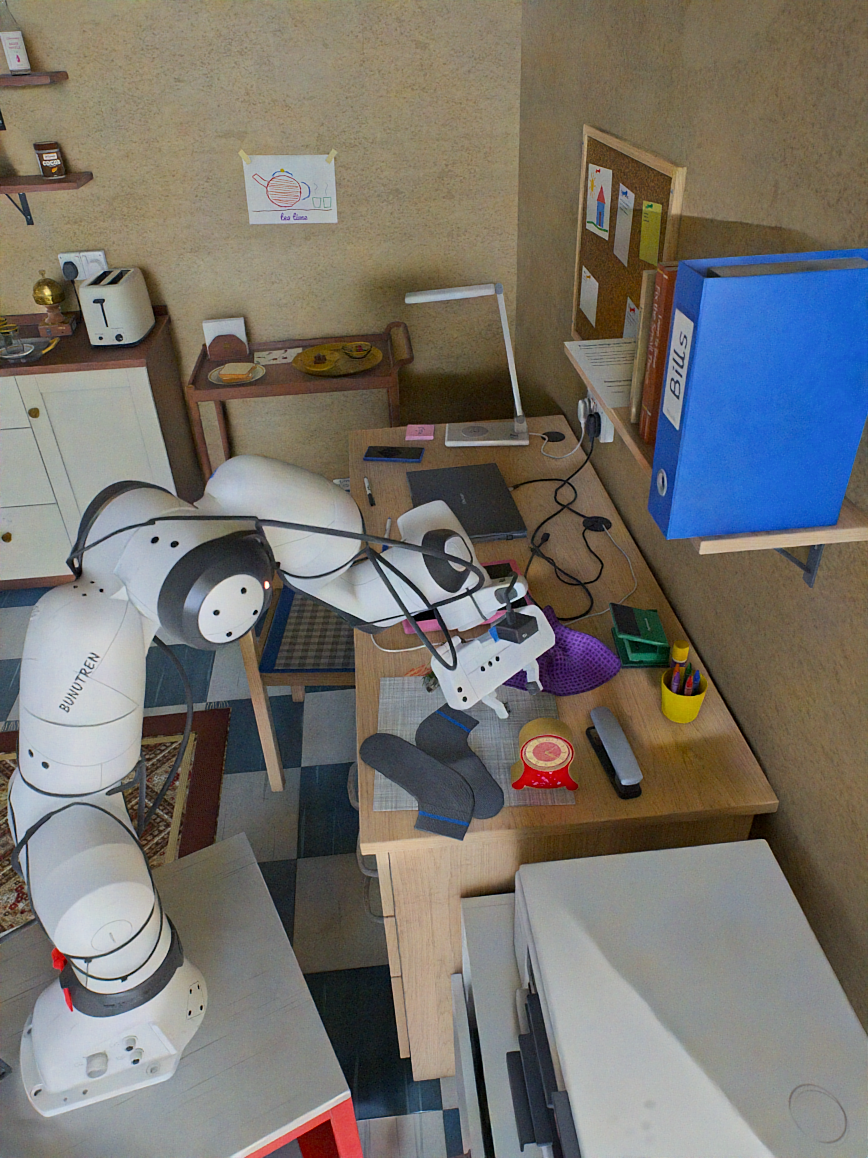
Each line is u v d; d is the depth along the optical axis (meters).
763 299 0.790
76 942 0.763
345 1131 1.009
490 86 2.643
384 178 2.765
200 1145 0.924
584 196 1.981
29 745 0.757
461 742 1.320
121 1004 0.934
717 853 1.069
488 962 1.157
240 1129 0.935
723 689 1.427
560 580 1.683
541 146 2.429
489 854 1.232
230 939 1.128
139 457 2.770
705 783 1.240
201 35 2.496
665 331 1.047
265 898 1.178
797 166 1.049
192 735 2.401
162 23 2.471
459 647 1.163
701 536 0.940
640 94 1.582
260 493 0.791
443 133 2.706
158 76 2.544
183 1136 0.932
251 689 2.010
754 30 1.128
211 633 0.728
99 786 0.782
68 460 2.752
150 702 2.530
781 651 1.203
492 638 1.164
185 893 1.190
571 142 2.099
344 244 2.871
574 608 1.608
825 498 0.925
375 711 1.394
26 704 0.742
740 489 0.908
